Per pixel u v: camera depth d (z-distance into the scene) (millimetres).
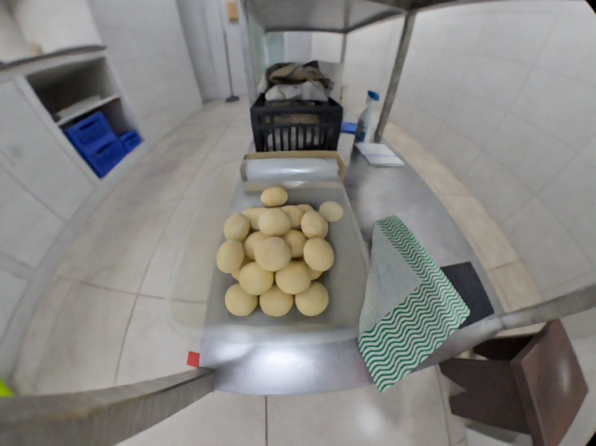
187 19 1481
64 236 543
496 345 245
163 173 956
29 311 288
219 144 1176
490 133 612
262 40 2688
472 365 216
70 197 581
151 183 890
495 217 660
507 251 528
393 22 1073
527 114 368
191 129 1507
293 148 649
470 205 742
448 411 225
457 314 262
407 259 361
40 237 404
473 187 807
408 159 1039
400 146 1178
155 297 462
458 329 243
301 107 470
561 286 268
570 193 245
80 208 651
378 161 633
